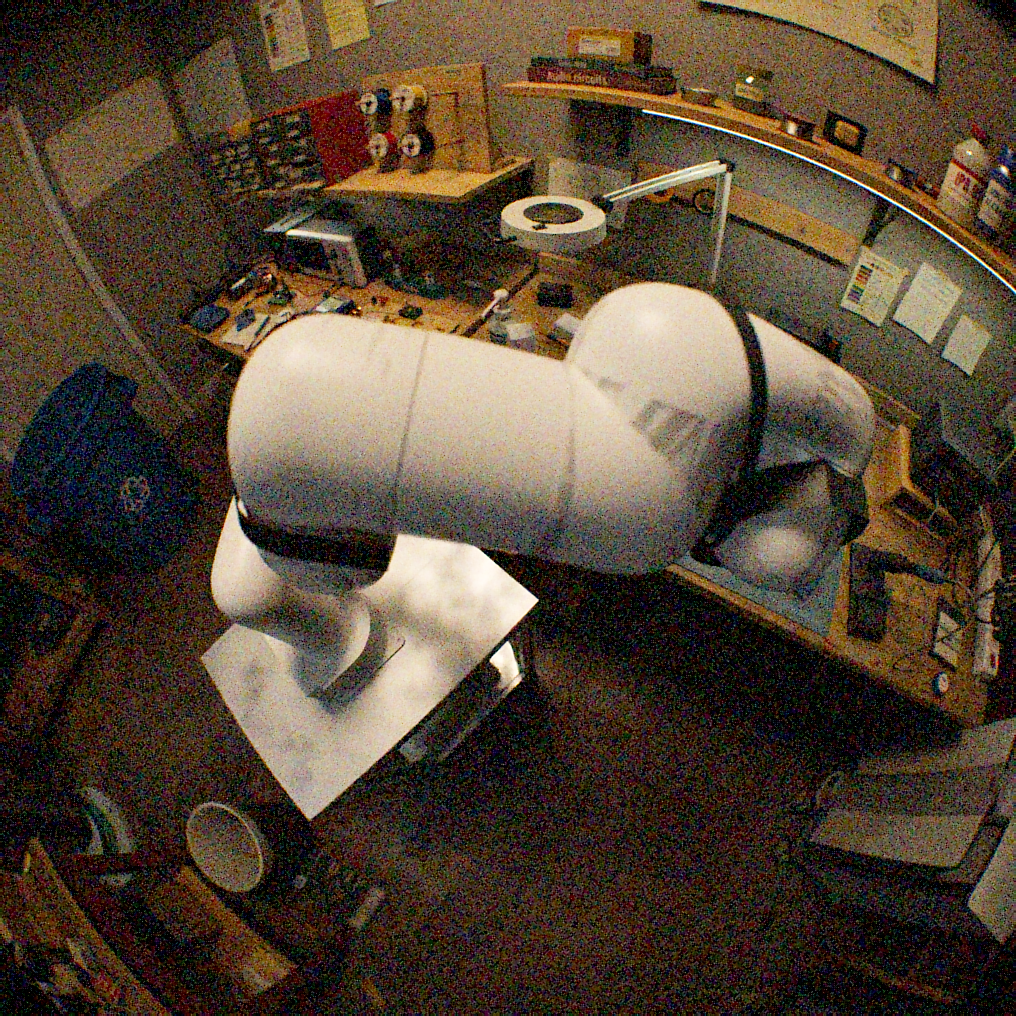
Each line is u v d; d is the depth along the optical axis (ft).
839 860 1.889
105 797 2.970
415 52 2.040
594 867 3.063
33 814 1.673
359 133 2.461
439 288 3.135
